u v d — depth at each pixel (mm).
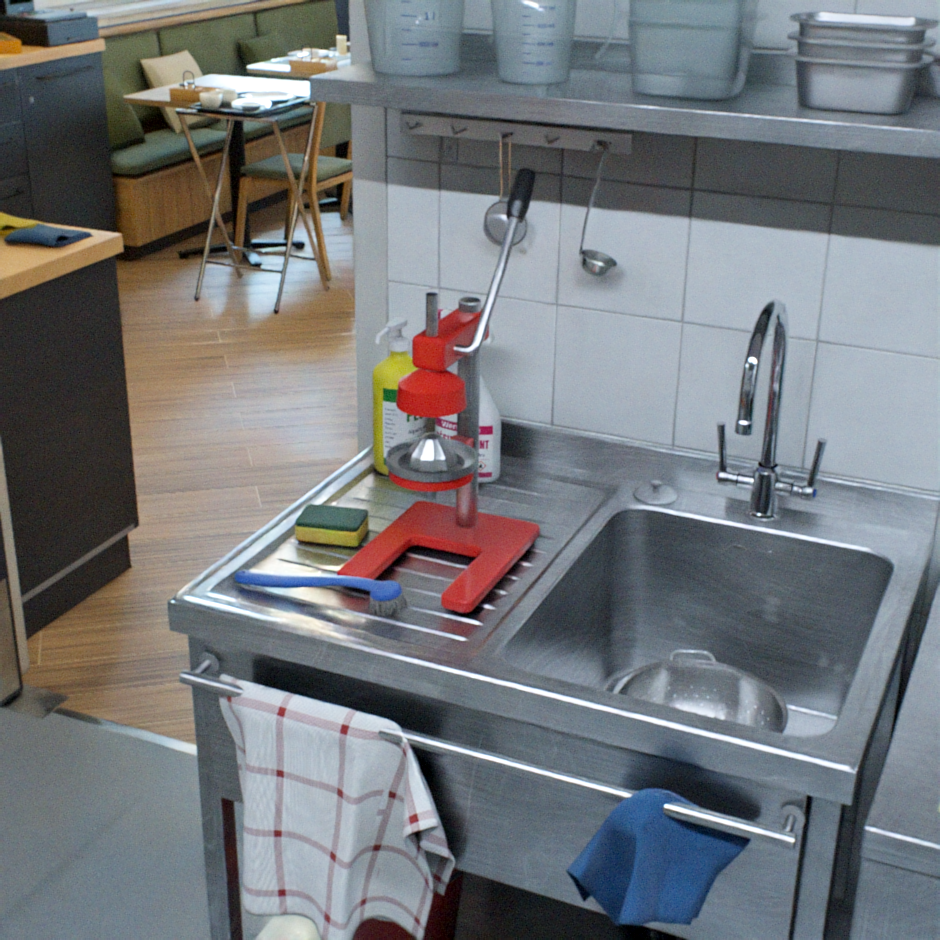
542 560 2022
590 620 2123
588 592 2095
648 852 1621
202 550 3943
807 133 1732
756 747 1603
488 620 1864
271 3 8015
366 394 2436
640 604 2231
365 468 2292
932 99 1877
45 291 3323
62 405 3453
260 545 2038
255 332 5679
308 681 1849
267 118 5568
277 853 1867
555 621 1972
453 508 2114
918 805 1555
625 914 1597
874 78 1743
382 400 2226
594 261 2164
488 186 2212
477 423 1998
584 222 2120
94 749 3079
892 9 1885
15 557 3258
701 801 1667
